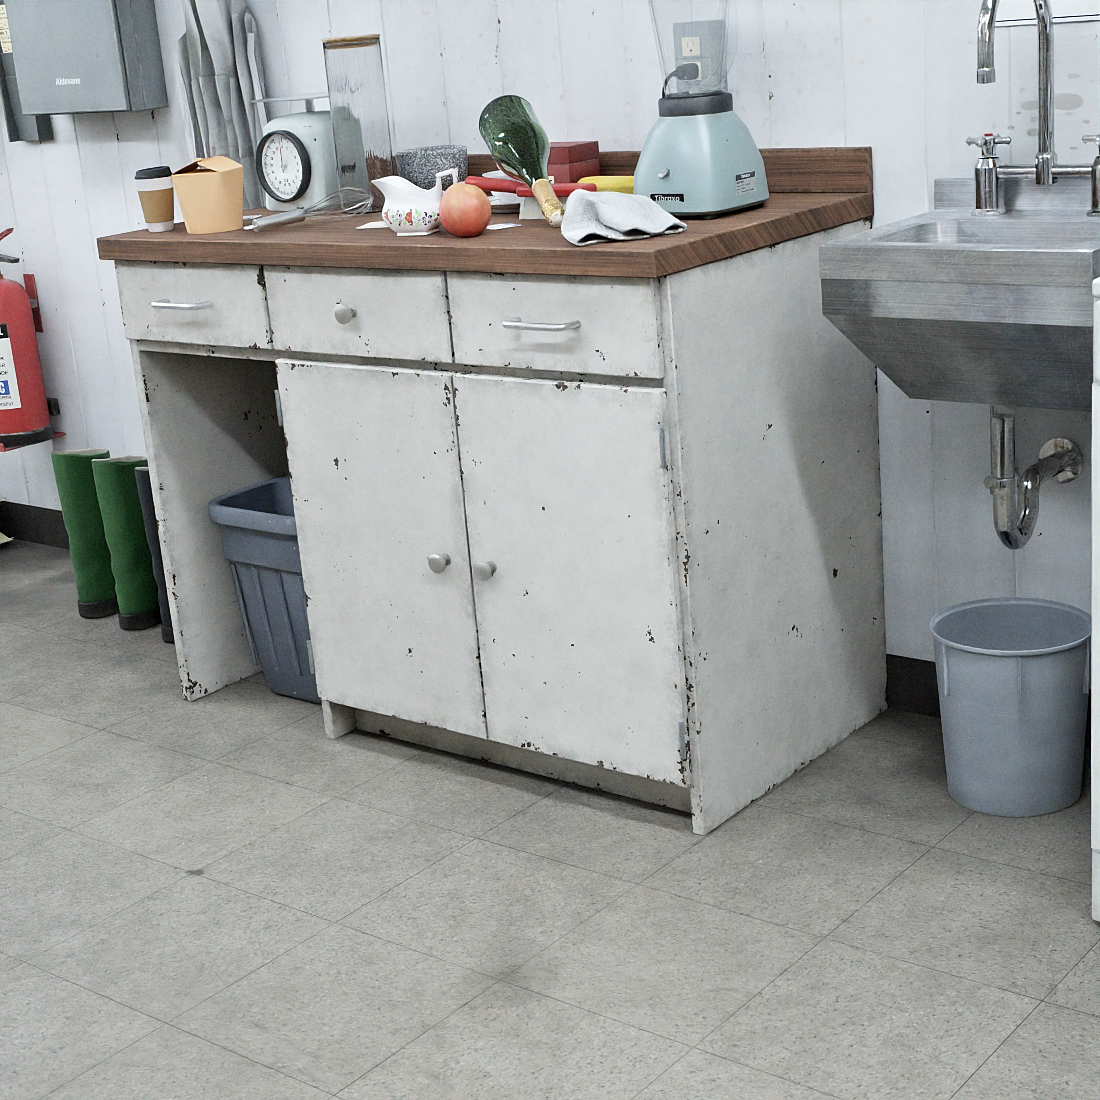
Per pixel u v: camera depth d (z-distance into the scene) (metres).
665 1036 2.228
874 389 2.981
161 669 3.659
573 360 2.621
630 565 2.659
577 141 3.182
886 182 2.881
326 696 3.176
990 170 2.693
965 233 2.708
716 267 2.587
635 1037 2.231
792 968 2.355
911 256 2.487
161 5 3.815
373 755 3.145
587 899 2.581
